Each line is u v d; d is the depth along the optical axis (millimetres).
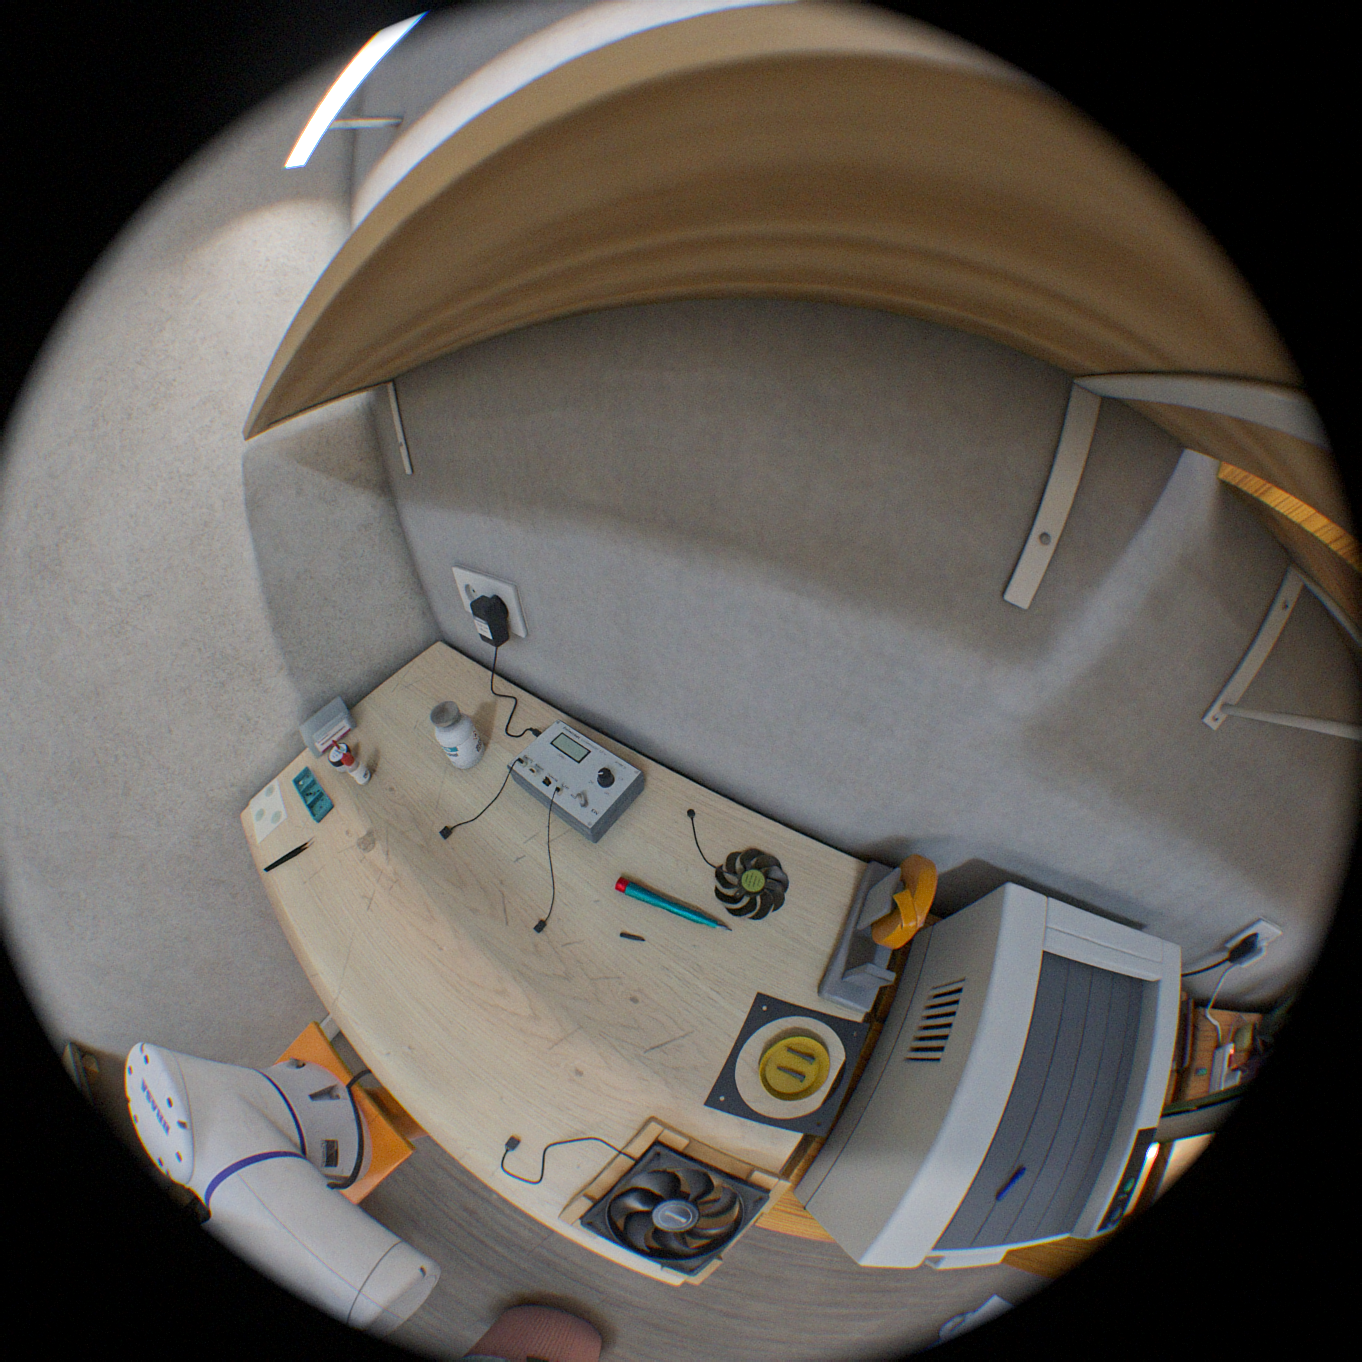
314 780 478
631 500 322
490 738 564
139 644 220
